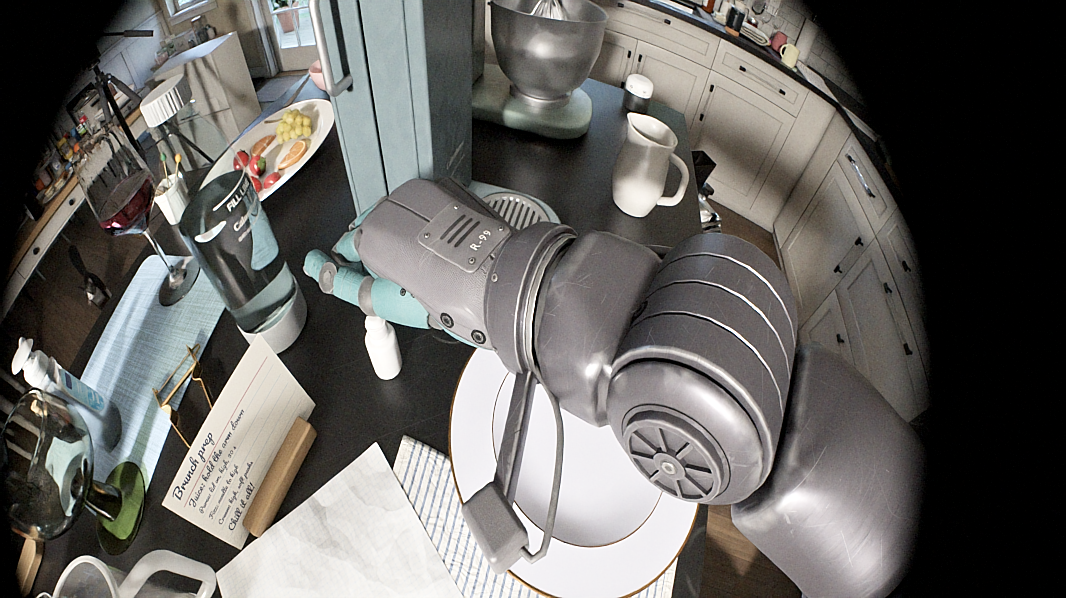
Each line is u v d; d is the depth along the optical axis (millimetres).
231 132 2066
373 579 304
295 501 334
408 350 401
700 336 91
